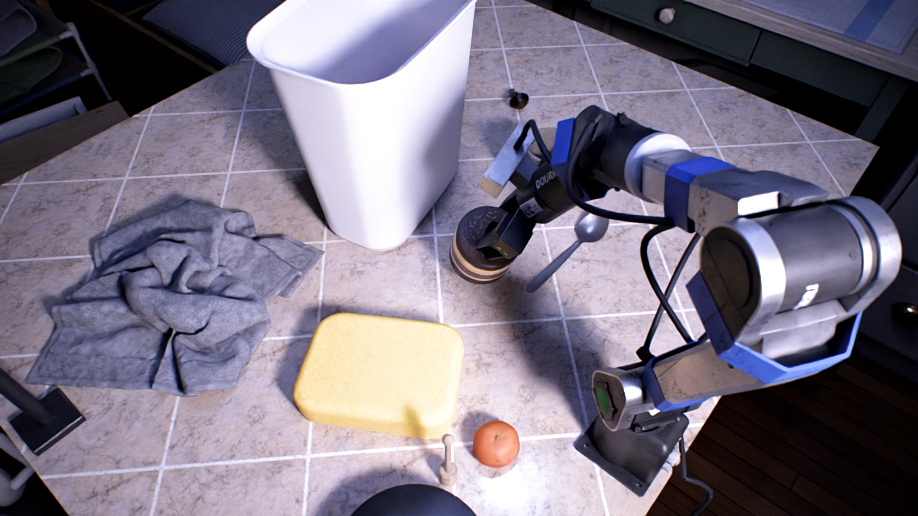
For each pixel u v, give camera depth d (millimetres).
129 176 1002
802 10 1304
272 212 954
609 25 2141
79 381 764
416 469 701
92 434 725
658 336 816
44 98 2510
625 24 2112
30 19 2249
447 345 750
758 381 397
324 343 751
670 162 472
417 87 719
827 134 1081
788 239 349
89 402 751
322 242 916
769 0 1329
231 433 727
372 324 769
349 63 864
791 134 1080
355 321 772
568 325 826
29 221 938
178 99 1132
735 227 354
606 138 561
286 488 687
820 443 1606
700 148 1055
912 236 1439
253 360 789
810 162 1034
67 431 721
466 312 838
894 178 1520
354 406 700
